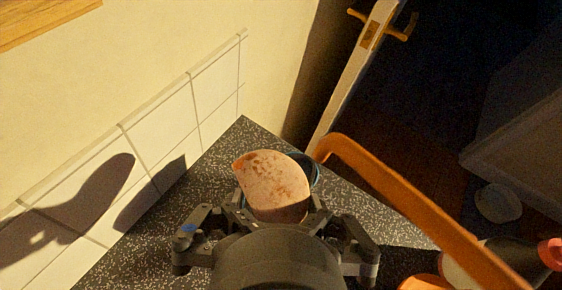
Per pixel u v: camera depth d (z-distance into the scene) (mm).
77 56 210
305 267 120
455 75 2247
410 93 2042
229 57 393
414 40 2407
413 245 480
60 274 331
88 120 251
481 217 1591
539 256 322
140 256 401
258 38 455
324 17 714
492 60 2452
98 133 270
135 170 347
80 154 261
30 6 125
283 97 802
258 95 608
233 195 262
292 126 1205
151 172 383
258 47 474
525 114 1394
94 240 354
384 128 1821
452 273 420
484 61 2422
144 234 417
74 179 267
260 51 490
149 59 274
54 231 282
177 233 181
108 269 386
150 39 261
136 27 241
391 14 605
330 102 838
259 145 532
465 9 2855
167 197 451
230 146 520
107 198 329
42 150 228
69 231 302
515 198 1603
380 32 646
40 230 265
